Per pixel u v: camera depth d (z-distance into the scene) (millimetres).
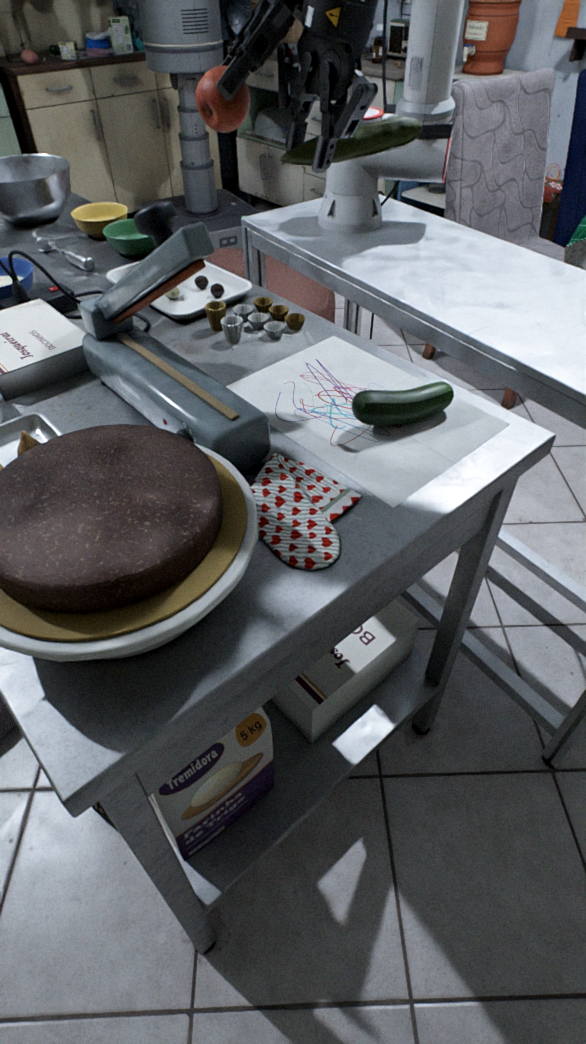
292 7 647
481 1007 1023
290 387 855
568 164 2188
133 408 821
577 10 2454
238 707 633
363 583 605
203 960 1072
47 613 471
